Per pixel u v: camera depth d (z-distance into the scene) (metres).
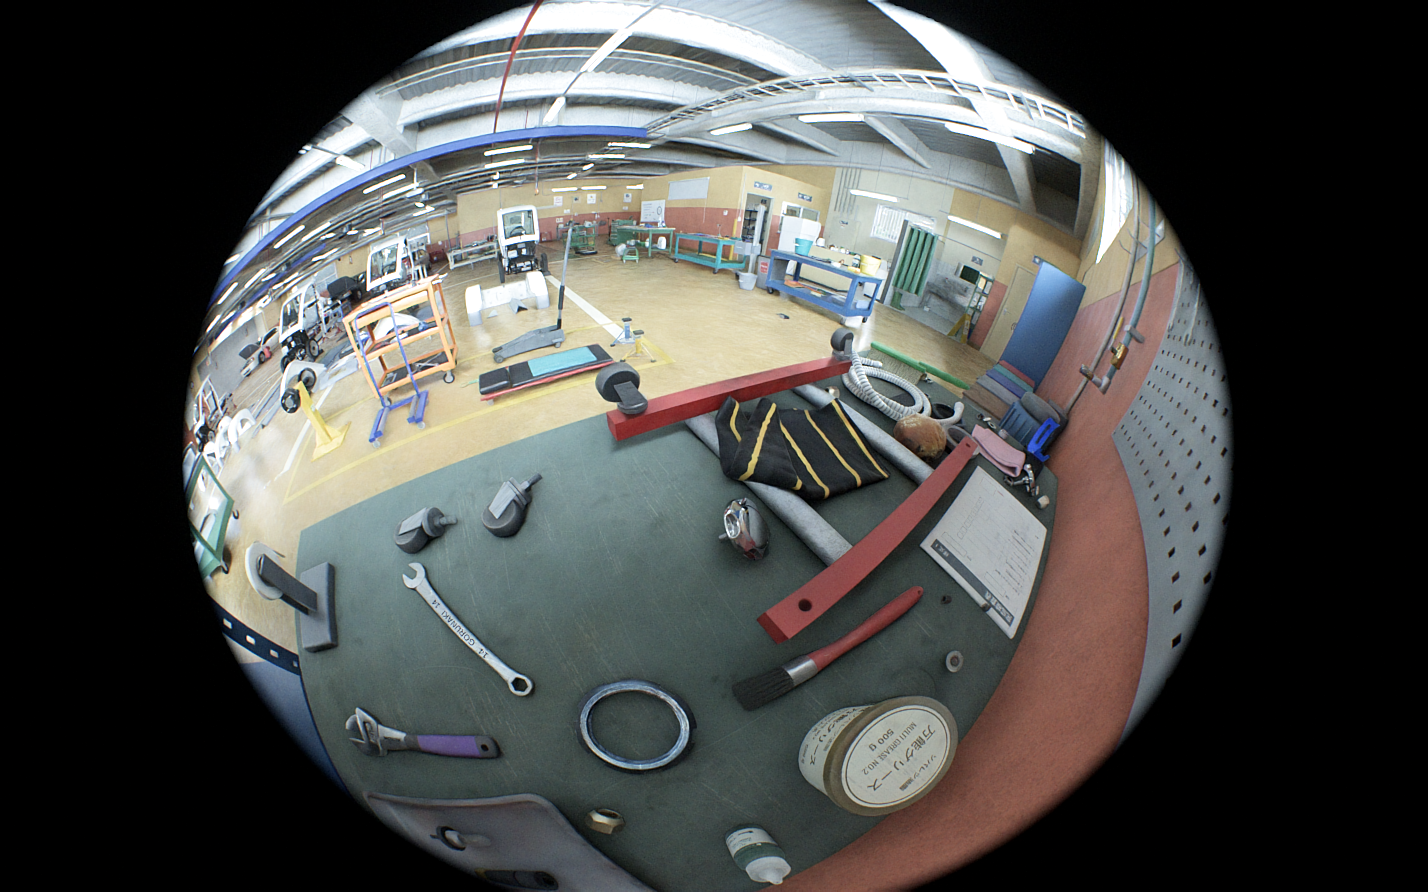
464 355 2.231
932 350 3.489
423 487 0.329
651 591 0.283
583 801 0.109
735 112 3.181
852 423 0.484
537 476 0.344
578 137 4.925
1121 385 0.278
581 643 0.233
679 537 0.333
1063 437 0.596
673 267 5.398
